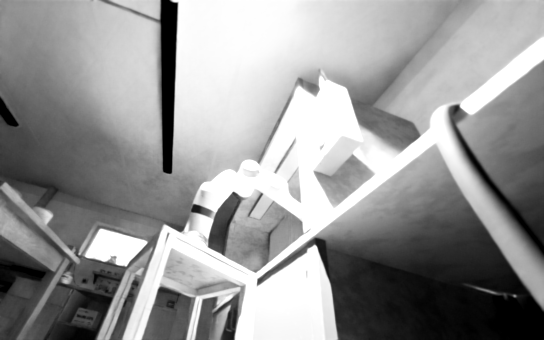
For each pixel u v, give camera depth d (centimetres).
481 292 72.0
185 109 196.0
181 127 212.5
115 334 221.5
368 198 45.7
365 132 103.5
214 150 228.8
